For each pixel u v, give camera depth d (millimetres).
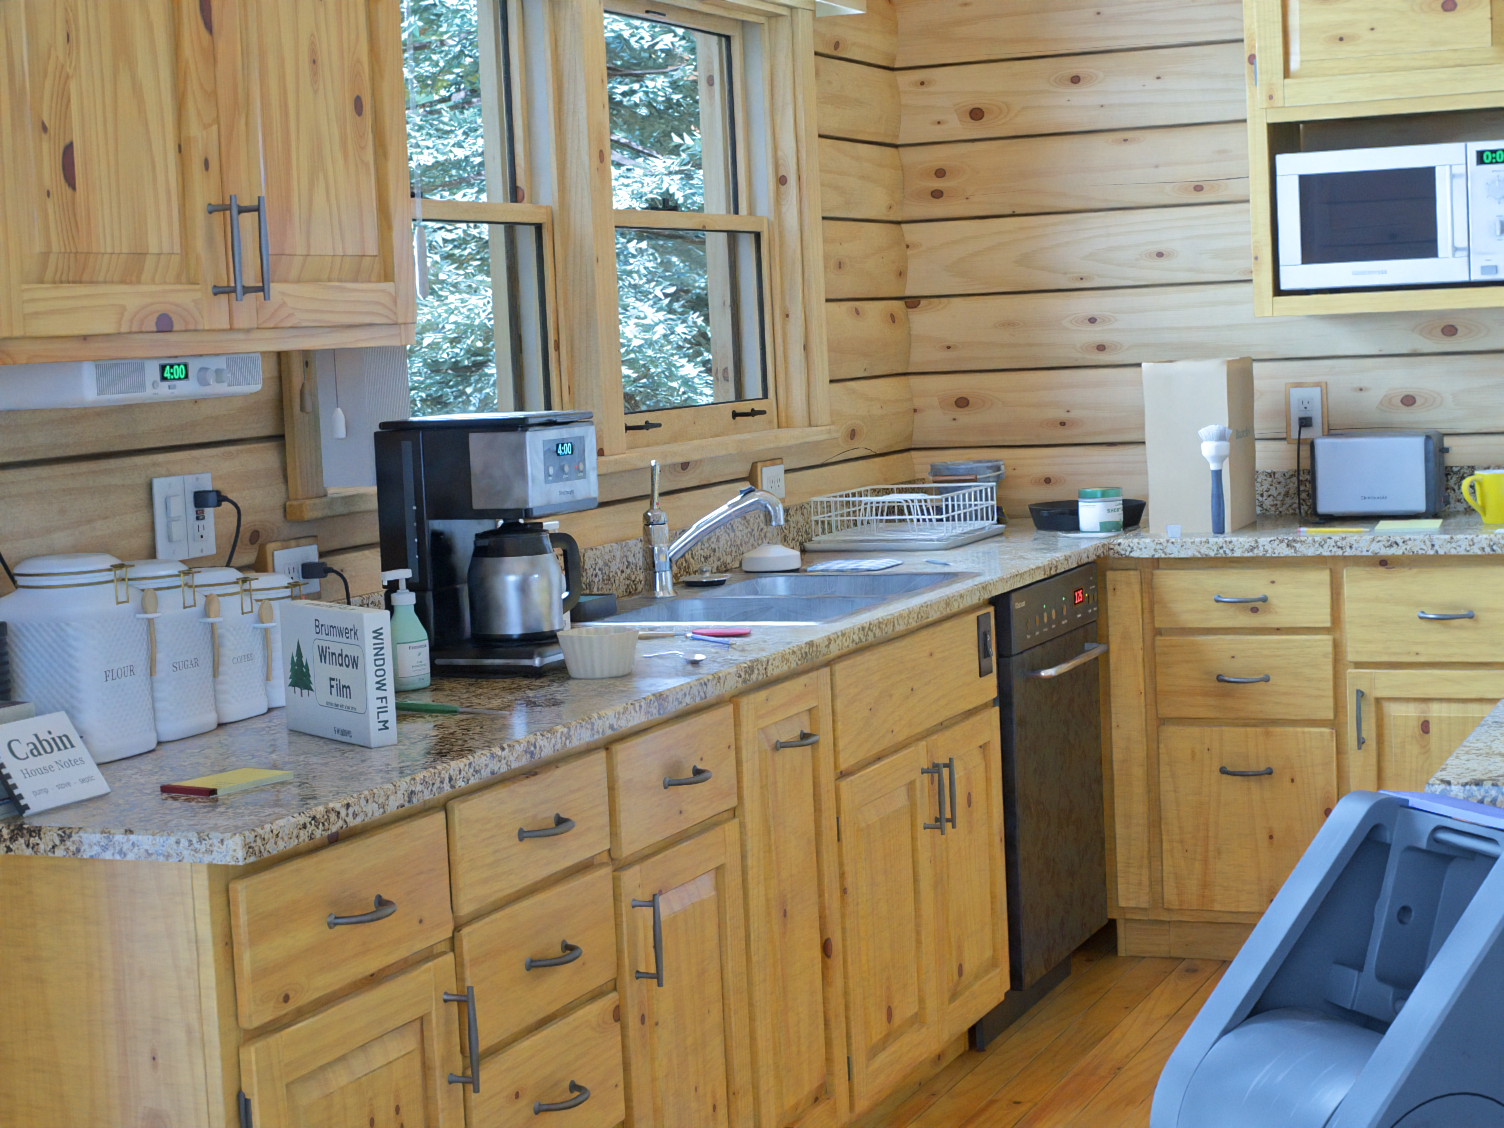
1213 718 5543
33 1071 2778
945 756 4689
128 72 2990
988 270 6253
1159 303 6105
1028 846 5072
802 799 4077
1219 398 5594
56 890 2743
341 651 3192
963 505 5963
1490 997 617
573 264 4777
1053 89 6145
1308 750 5469
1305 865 692
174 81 3094
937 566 5138
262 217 3170
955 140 6274
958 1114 4674
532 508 3704
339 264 3411
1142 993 5444
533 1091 3257
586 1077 3390
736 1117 3835
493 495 3722
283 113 3282
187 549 3621
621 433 4848
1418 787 5390
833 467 5917
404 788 2915
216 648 3332
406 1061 2983
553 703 3465
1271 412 6026
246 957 2695
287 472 3859
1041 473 6246
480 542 3790
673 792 3641
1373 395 5931
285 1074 2755
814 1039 4112
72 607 3094
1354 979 690
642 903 3512
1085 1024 5228
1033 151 6185
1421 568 5345
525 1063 3239
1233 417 5652
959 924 4755
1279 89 5460
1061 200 6174
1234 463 5650
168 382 3168
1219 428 5543
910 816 4524
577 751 3424
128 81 2990
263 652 3492
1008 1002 5228
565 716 3340
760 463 5478
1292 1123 629
